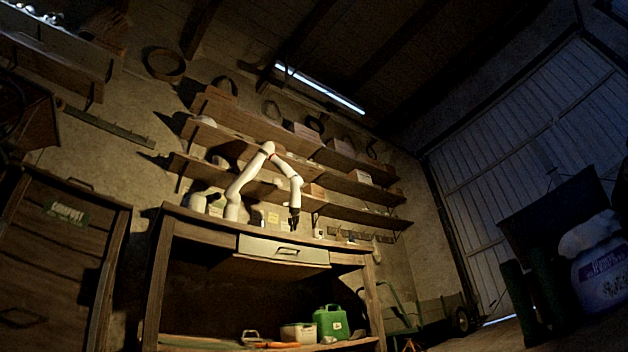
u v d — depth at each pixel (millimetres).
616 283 483
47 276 525
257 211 1936
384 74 3040
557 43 2061
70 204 726
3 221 489
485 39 2612
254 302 1458
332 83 3071
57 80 1314
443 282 2242
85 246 687
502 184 2233
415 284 2478
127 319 935
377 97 3297
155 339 671
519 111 2329
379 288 2172
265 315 1439
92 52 1521
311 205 2152
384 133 3543
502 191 2194
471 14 2505
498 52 2689
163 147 1728
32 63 1168
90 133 1378
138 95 1815
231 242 1158
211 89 2076
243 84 2777
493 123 2551
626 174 763
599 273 554
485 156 2503
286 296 1620
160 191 1525
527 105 2268
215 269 1321
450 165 2830
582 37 1837
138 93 1825
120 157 1454
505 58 2586
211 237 1109
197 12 2252
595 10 1723
